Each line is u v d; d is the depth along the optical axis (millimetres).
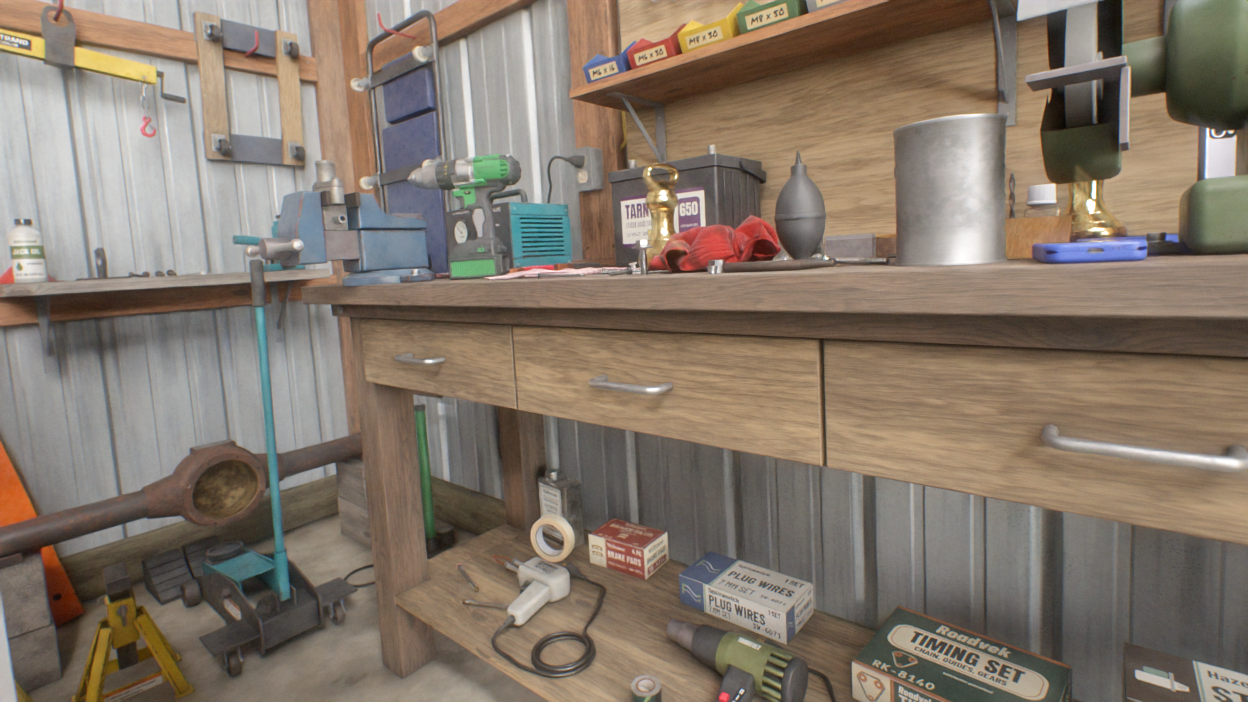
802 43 1016
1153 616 939
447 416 2179
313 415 2303
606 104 1345
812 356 634
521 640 1167
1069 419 496
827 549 1280
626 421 815
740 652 993
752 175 1177
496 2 1722
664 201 955
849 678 1015
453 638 1204
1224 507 441
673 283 670
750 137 1238
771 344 664
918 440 574
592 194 1559
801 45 1026
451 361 1073
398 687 1346
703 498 1476
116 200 1850
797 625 1145
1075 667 1013
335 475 2351
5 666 389
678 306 669
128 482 1896
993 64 954
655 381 775
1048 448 507
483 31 1836
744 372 689
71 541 1783
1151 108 840
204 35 1933
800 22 945
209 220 2052
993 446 534
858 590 1252
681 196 1127
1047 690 882
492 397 1005
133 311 1855
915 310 510
